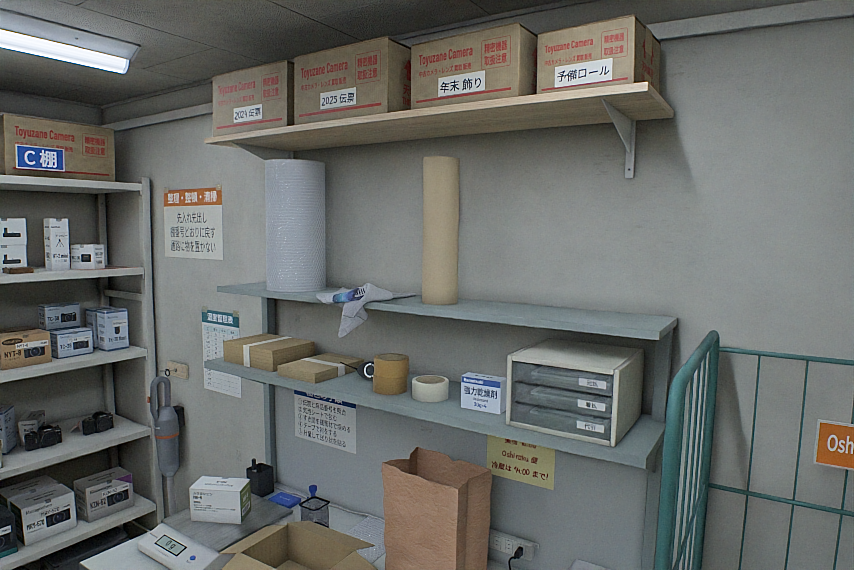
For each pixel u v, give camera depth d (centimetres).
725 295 129.8
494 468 164.2
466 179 164.8
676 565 97.1
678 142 132.9
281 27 165.9
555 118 137.1
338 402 196.0
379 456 187.8
